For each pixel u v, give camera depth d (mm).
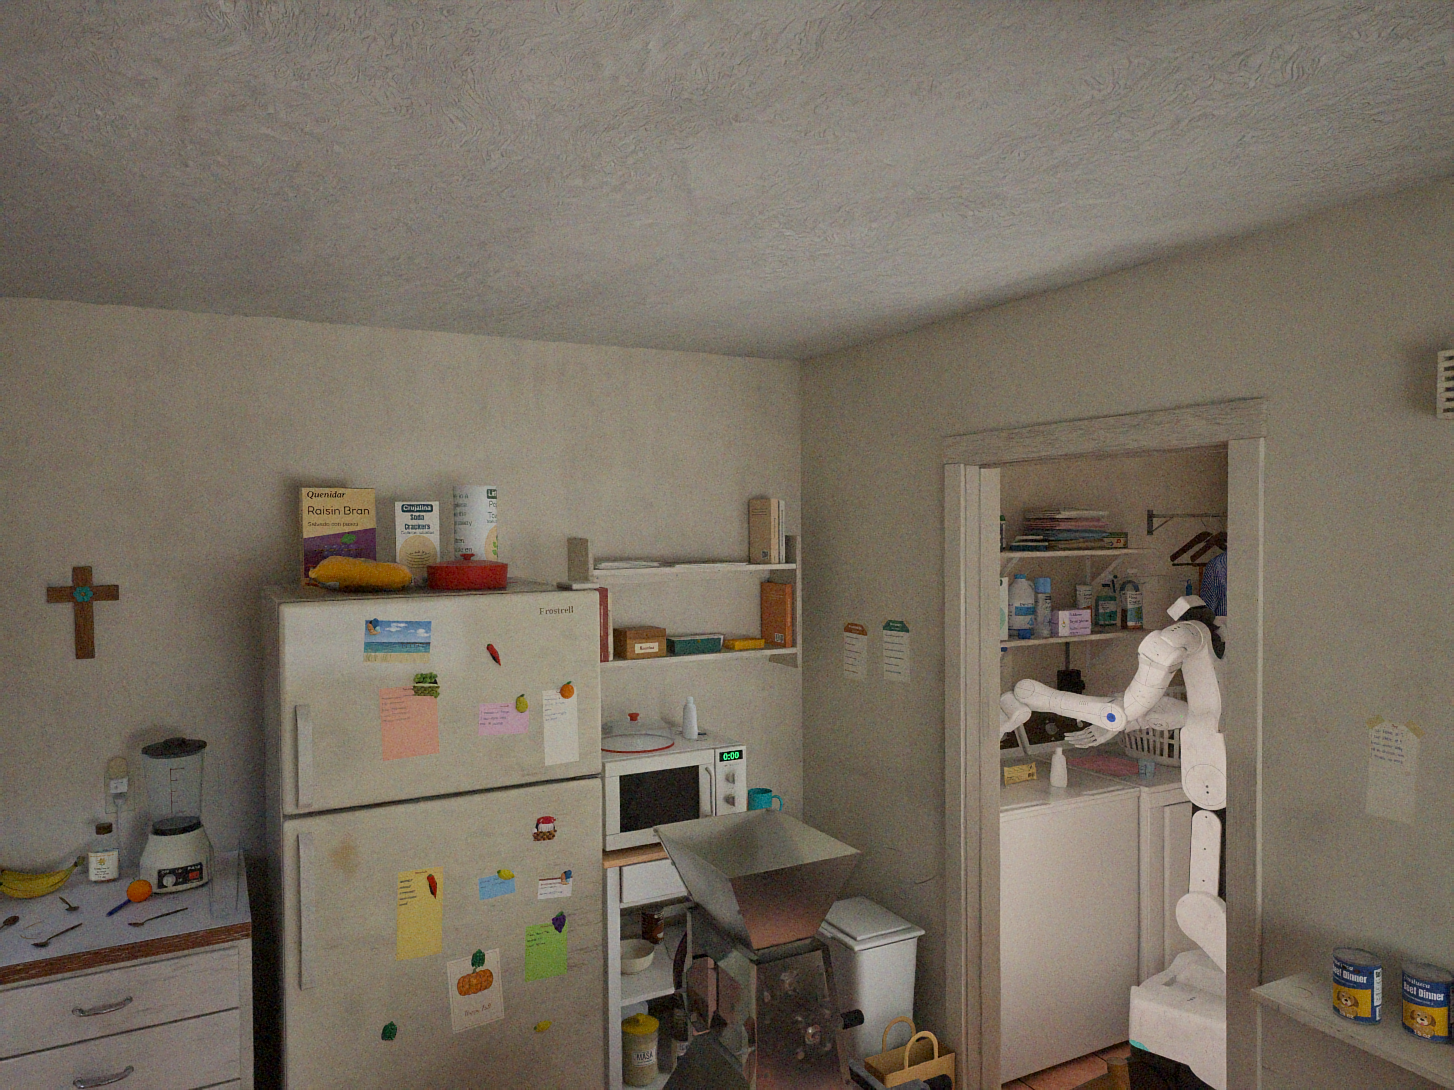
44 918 2405
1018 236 2133
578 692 2530
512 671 2449
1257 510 2116
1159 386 2343
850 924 3118
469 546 2829
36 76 1352
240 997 2376
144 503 2765
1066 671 4356
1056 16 1208
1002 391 2799
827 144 1590
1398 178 1799
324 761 2255
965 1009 2992
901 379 3199
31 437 2644
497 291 2588
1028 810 3225
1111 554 4528
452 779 2388
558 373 3303
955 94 1420
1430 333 1833
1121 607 4274
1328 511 2002
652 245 2173
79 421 2692
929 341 3073
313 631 2237
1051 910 3288
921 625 3138
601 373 3373
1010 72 1354
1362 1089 1976
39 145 1591
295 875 2233
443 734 2376
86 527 2705
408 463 3088
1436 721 1839
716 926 2549
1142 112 1487
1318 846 2037
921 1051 3074
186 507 2812
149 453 2768
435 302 2696
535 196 1837
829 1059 2385
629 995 2974
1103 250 2240
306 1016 2252
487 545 2847
